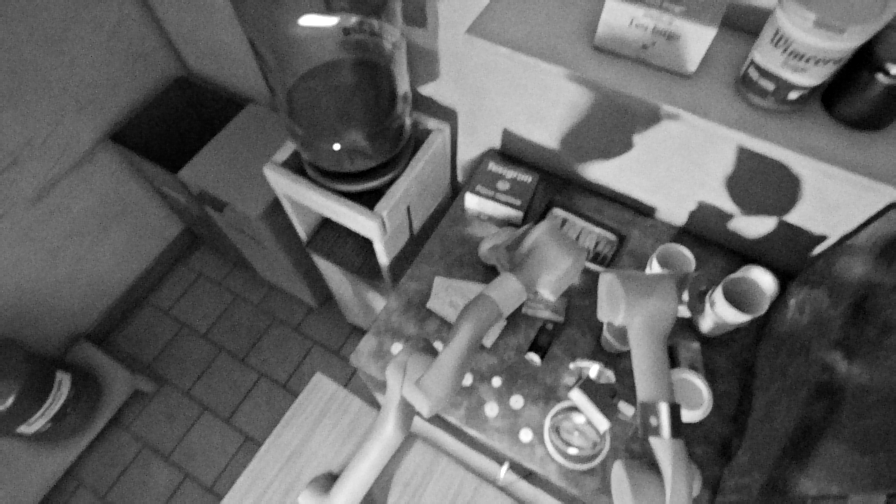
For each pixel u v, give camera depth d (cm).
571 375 92.4
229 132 148.9
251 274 204.0
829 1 52.3
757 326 96.5
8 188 137.7
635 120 91.5
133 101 159.2
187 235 205.7
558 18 71.3
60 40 132.9
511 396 90.7
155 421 176.3
